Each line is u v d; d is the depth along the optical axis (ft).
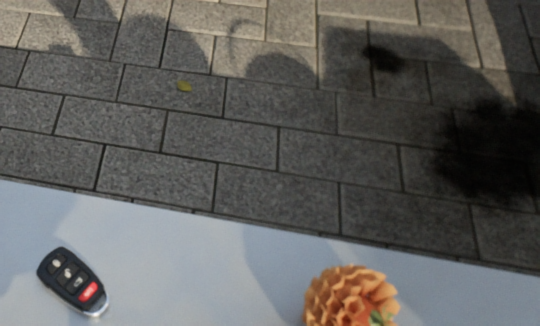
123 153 4.266
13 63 4.874
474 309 1.796
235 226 2.012
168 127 4.392
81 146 4.330
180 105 4.506
